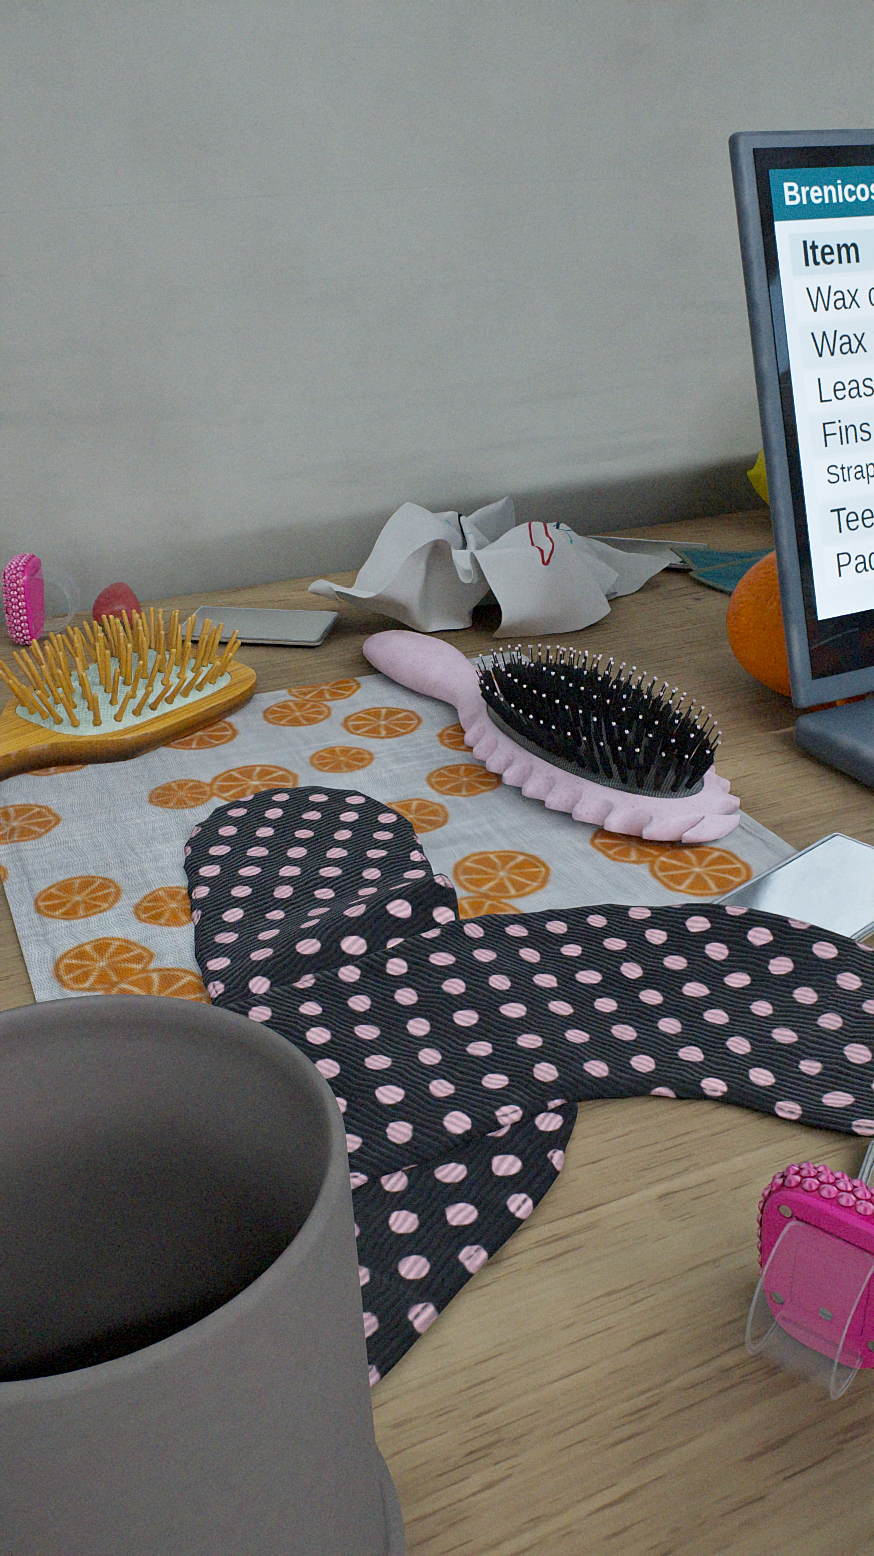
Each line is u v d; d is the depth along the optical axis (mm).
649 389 831
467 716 557
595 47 734
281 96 677
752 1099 353
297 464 754
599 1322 293
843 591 543
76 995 404
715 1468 261
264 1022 377
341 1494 190
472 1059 365
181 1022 217
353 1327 190
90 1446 155
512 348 782
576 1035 376
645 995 395
